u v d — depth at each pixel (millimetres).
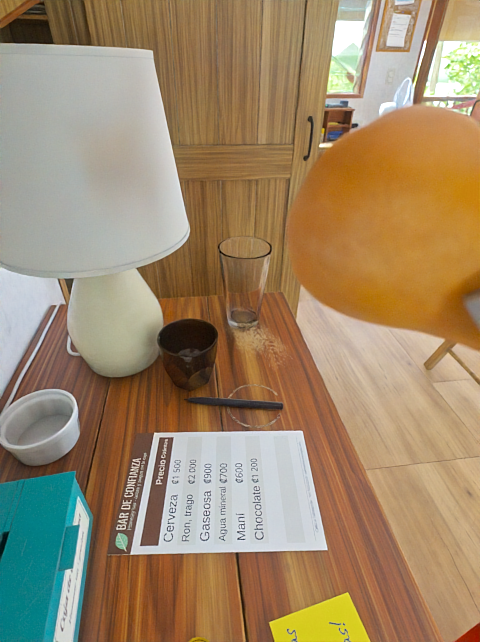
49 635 240
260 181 1488
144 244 379
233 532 359
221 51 1218
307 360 574
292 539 354
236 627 299
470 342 104
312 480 405
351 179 88
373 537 358
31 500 304
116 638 293
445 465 1366
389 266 88
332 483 404
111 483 401
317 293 111
